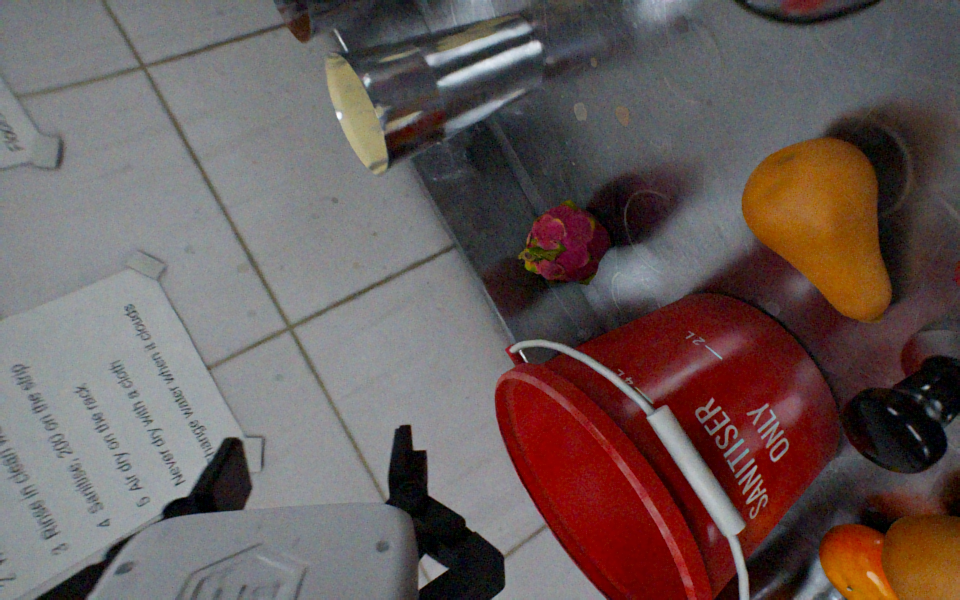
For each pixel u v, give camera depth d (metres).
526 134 0.639
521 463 0.573
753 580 0.539
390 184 0.665
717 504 0.358
